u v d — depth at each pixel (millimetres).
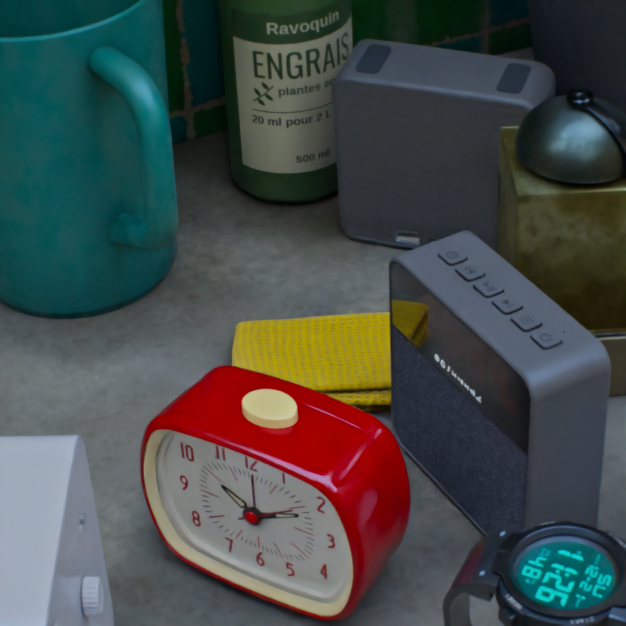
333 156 901
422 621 666
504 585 576
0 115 767
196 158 960
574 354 633
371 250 877
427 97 808
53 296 830
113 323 836
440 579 684
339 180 860
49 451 587
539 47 864
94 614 590
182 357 811
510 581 575
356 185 858
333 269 865
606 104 720
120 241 805
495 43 1038
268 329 801
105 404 785
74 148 778
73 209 798
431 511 717
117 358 813
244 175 913
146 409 781
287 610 674
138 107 731
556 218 715
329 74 871
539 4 840
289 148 888
